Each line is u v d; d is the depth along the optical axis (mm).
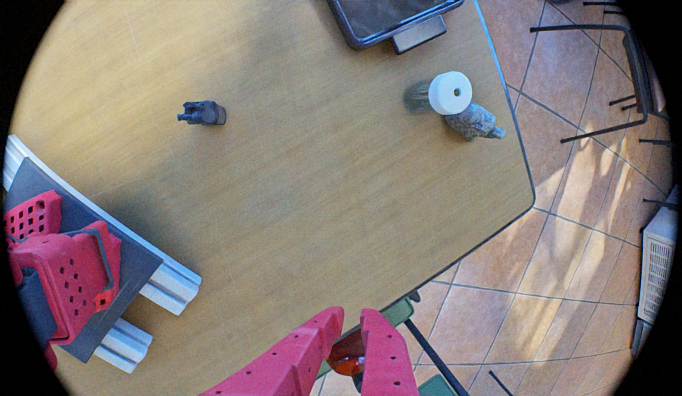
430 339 1351
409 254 336
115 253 206
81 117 218
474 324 1414
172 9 220
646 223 1741
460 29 292
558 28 1014
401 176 311
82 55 207
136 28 215
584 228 1507
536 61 1175
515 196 362
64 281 126
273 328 309
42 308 113
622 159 1496
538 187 1330
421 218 329
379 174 303
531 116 1228
